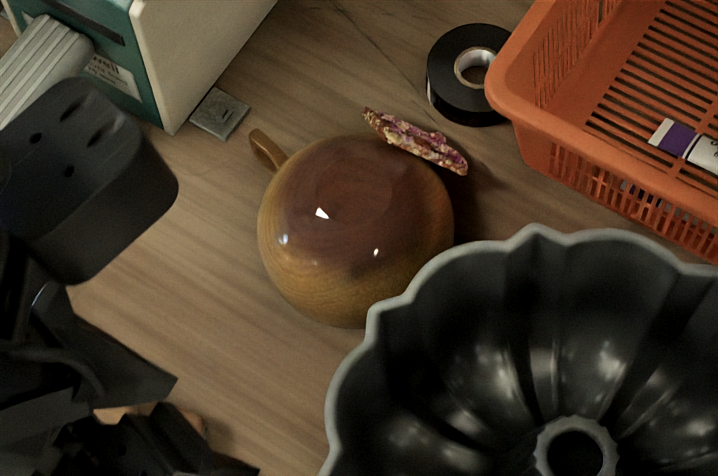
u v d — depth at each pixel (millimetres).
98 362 468
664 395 740
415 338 722
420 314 706
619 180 746
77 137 361
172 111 823
